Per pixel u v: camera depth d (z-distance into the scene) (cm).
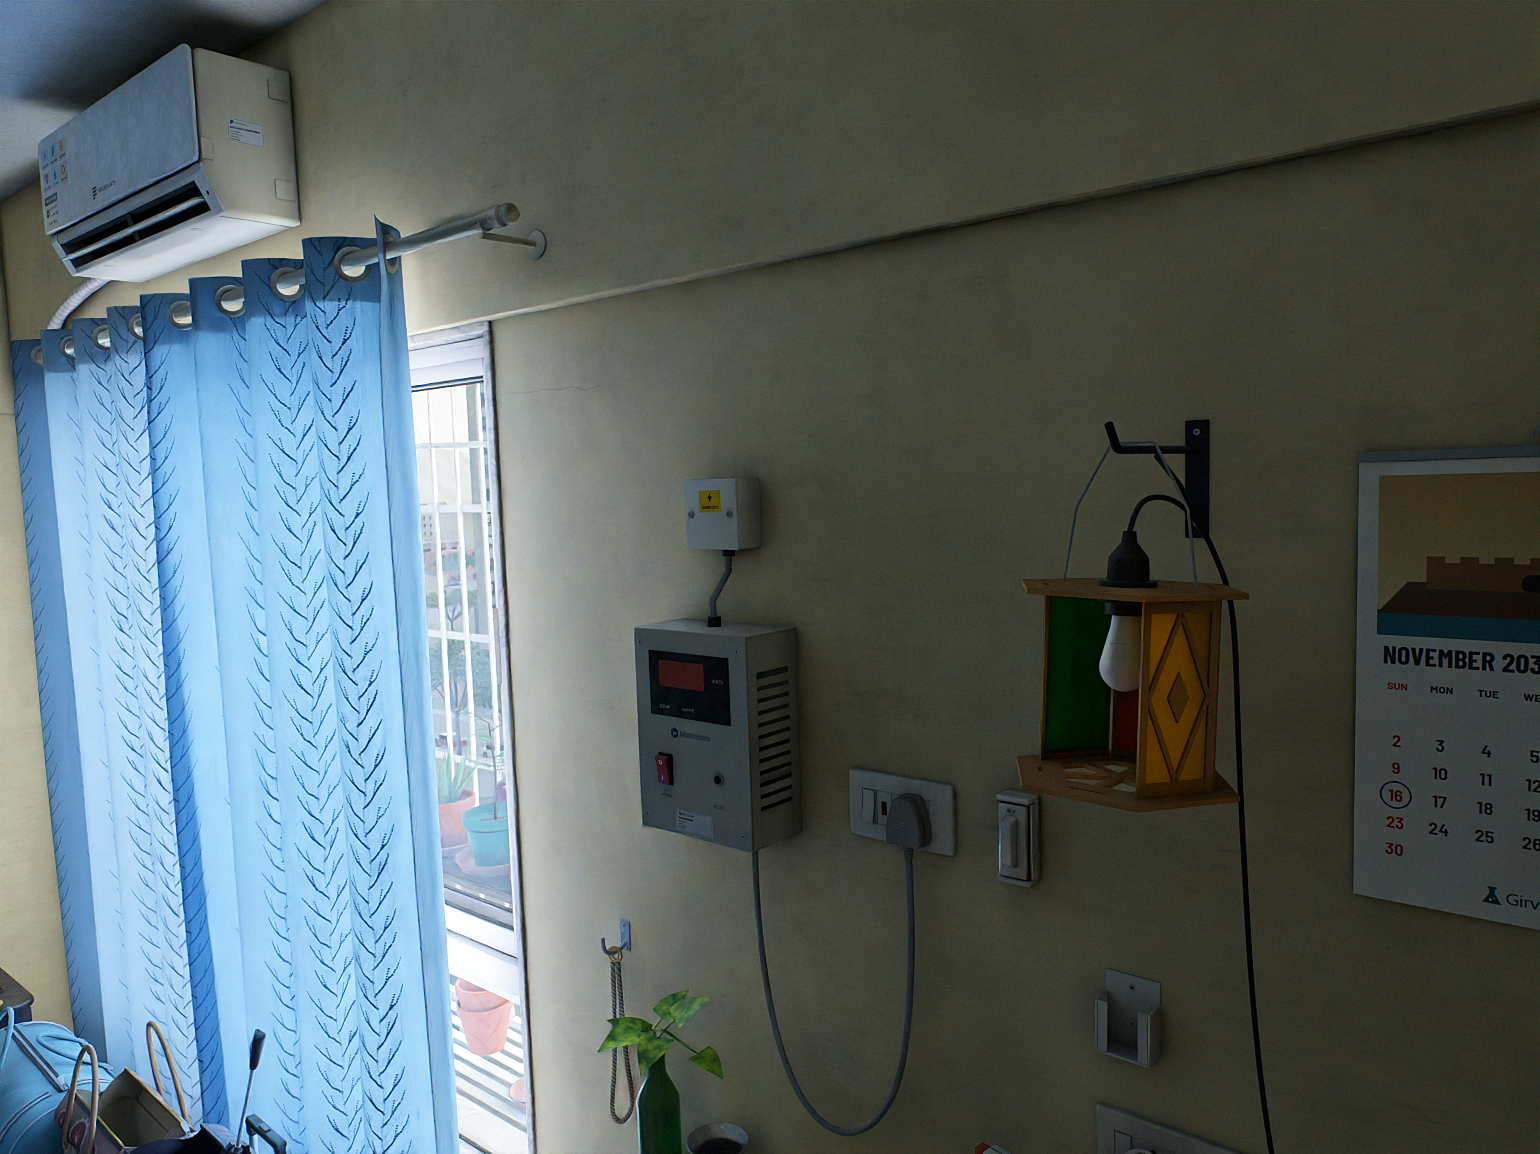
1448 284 96.2
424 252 192.0
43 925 352.8
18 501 343.9
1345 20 97.3
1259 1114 113.3
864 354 136.8
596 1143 186.7
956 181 123.6
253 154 210.9
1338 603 104.2
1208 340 109.8
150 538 252.4
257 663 225.7
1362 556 101.9
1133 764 105.4
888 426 135.4
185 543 238.0
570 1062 189.5
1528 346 92.8
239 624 224.0
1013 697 127.5
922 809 135.2
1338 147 99.9
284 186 215.5
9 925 345.7
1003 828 124.8
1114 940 122.0
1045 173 116.7
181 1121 229.1
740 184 144.1
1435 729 99.3
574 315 171.6
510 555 187.8
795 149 137.8
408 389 186.5
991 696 129.4
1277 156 102.2
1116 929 121.8
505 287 178.1
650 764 153.9
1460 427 96.5
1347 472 102.7
